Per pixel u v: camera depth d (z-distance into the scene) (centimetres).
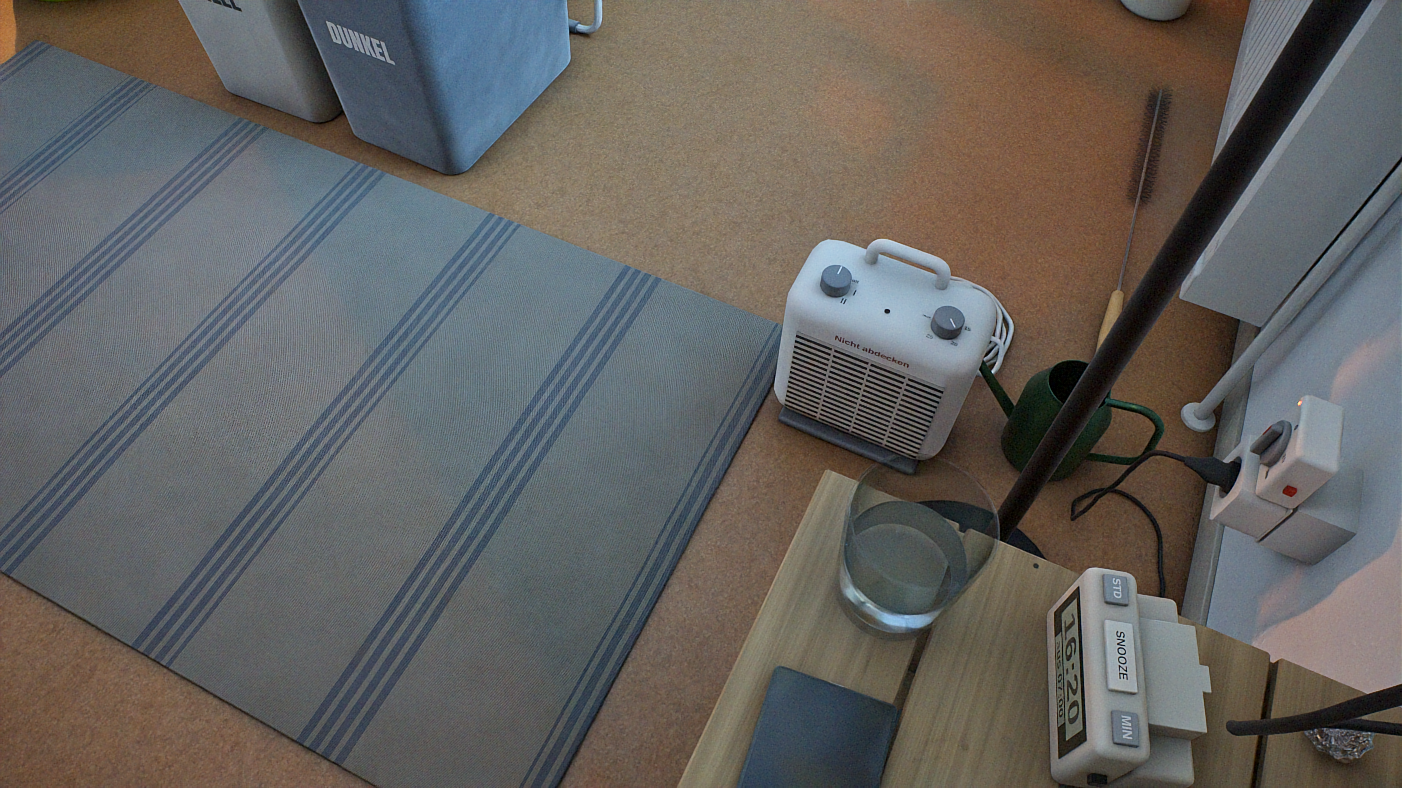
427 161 141.4
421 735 96.9
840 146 147.7
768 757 50.4
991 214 140.4
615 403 119.8
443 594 105.4
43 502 110.3
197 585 105.2
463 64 130.0
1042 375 109.1
